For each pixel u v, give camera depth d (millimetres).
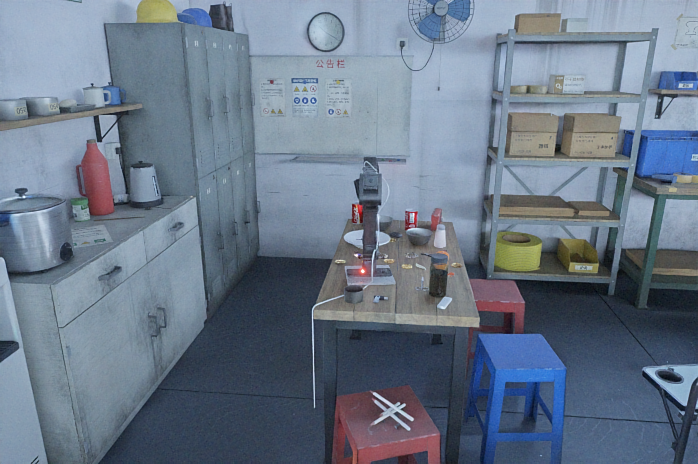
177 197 3041
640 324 3362
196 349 3063
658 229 3396
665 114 3859
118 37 2883
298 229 4444
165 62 2897
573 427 2406
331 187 4301
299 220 4418
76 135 2672
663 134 3840
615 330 3286
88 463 2076
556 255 4173
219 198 3457
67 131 2599
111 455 2232
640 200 4066
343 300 1996
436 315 1877
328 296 2030
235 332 3257
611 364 2913
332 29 3903
